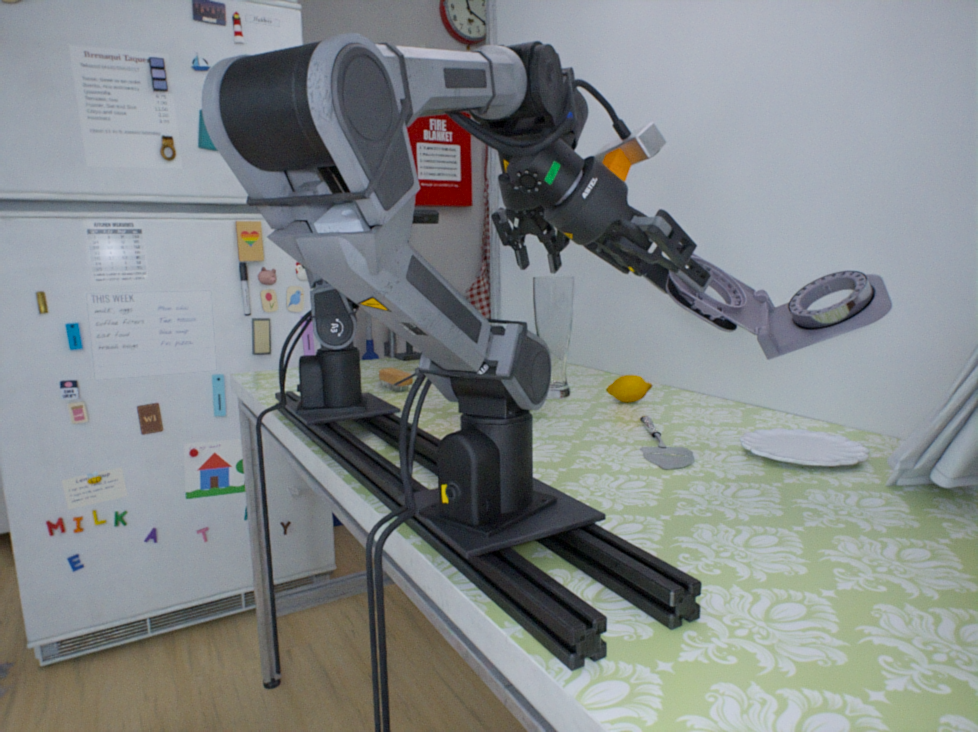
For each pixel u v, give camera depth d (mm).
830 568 539
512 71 508
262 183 361
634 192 1290
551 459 832
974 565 540
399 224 371
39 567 1560
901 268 871
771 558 558
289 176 382
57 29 1432
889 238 880
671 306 1236
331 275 379
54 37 1431
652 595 473
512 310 1729
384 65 338
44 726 1462
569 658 410
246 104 323
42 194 1460
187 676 1628
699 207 1154
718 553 569
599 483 744
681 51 1153
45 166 1456
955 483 661
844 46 906
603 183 606
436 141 2678
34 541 1547
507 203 1002
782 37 985
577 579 528
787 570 537
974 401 622
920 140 835
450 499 540
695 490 717
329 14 2479
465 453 530
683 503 681
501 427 546
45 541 1559
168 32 1537
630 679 404
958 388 626
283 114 315
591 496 705
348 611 1911
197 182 1613
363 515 712
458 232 2873
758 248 1059
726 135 1090
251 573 1820
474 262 2933
